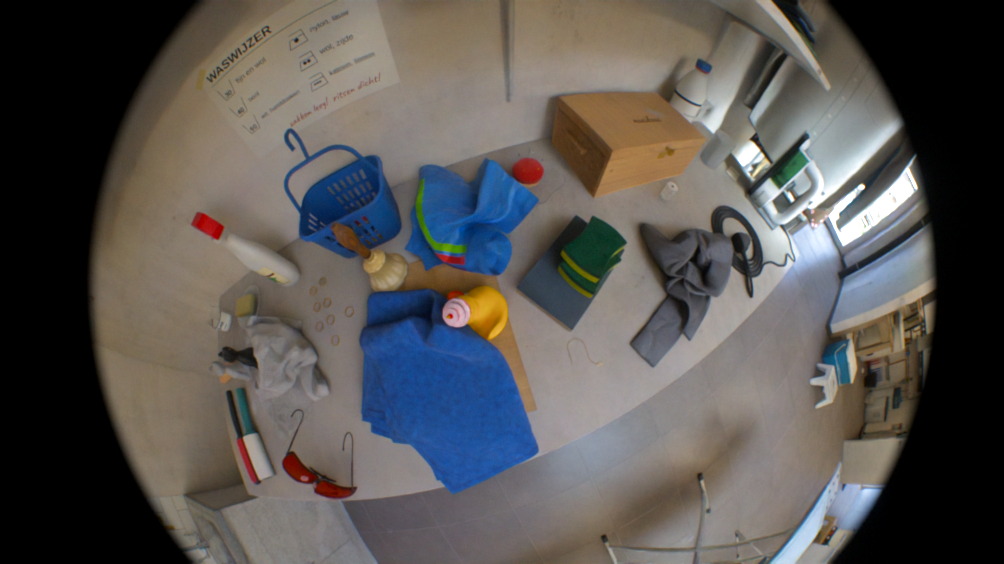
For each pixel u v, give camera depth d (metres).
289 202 0.367
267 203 0.331
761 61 0.313
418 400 0.310
